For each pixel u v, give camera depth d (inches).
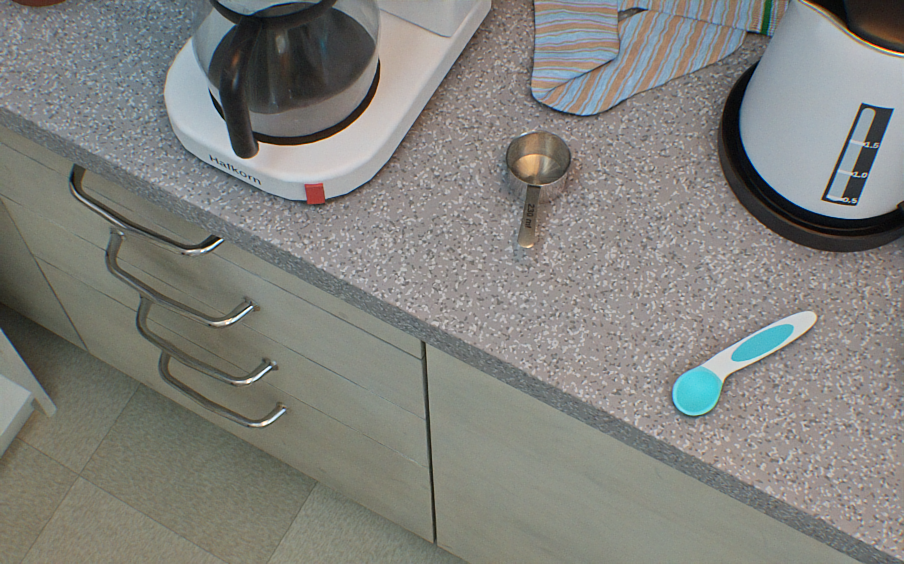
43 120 42.64
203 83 41.26
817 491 36.96
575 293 39.73
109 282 58.73
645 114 42.48
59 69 43.52
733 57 43.46
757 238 40.50
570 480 49.14
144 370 68.42
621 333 39.15
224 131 40.47
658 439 37.77
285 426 63.08
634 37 43.71
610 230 40.65
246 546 73.11
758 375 38.53
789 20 35.84
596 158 41.77
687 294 39.69
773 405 38.11
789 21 35.84
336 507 74.07
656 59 43.32
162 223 48.94
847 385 38.35
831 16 33.84
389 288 39.86
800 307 39.47
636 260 40.20
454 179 41.48
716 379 38.02
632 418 37.99
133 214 49.78
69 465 75.20
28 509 74.05
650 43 43.60
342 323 47.82
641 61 43.28
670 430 37.82
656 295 39.68
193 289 53.37
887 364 38.63
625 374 38.58
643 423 37.92
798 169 38.36
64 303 65.88
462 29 42.27
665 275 39.97
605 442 44.38
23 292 68.52
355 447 59.91
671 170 41.57
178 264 51.80
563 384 38.47
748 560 46.66
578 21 43.54
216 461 75.29
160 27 44.21
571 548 55.96
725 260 40.17
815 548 42.71
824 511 36.70
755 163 39.97
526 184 40.07
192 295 54.07
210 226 42.02
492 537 60.63
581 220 40.81
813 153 37.51
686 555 49.48
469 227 40.73
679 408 37.66
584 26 43.43
